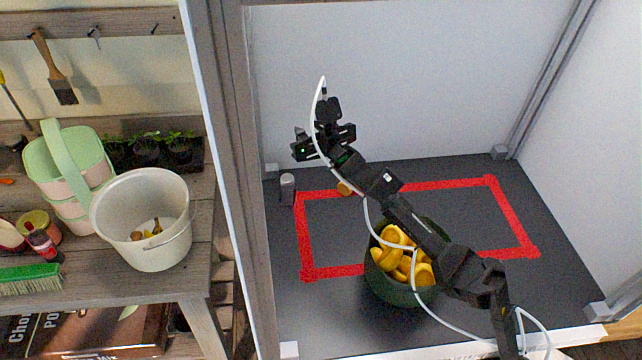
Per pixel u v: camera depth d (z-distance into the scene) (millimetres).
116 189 1003
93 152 980
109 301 974
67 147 990
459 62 1101
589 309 992
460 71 1123
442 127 1271
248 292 646
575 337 972
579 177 1096
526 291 1047
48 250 972
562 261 1108
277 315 991
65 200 971
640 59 888
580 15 997
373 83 1114
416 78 1121
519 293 1043
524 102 1239
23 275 935
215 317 1213
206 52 337
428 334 968
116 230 1027
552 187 1206
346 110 1171
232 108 393
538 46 1096
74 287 984
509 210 1222
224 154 423
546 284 1061
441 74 1122
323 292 1034
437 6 974
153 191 1062
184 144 1265
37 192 1177
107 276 1005
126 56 1149
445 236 982
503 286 739
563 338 970
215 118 388
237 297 1924
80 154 975
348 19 969
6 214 1123
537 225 1187
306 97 1119
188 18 314
